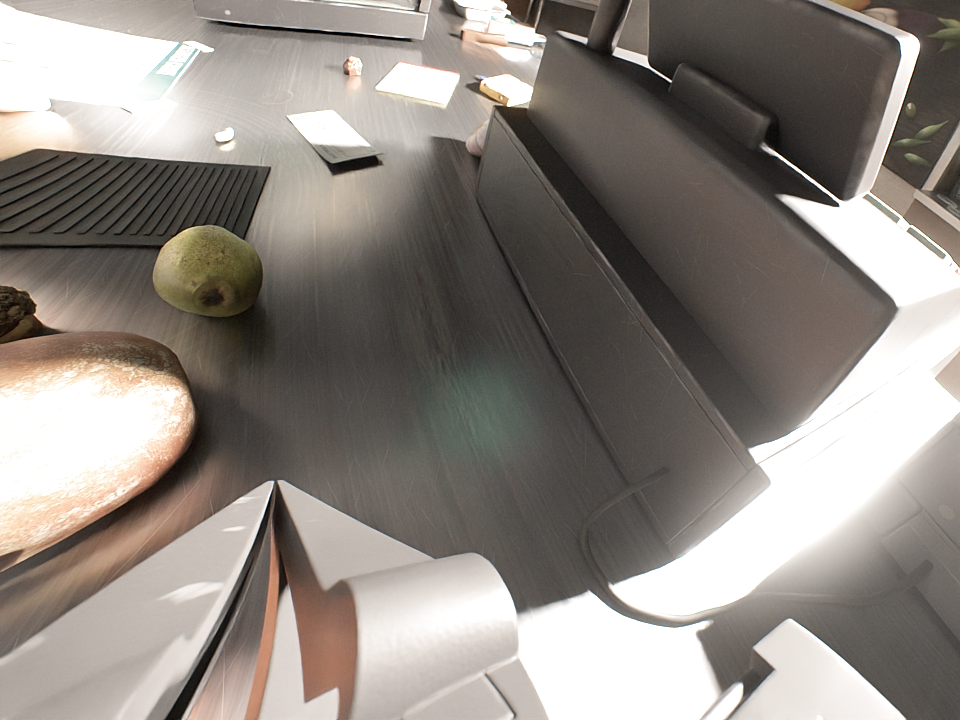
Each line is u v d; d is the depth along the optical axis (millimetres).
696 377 229
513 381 322
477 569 54
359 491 218
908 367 296
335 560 60
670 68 372
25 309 217
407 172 507
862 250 204
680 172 276
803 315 206
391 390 281
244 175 397
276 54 686
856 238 216
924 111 1602
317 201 412
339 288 336
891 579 256
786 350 213
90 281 256
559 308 345
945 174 1605
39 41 484
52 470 153
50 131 362
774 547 259
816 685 51
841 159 244
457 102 726
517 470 264
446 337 335
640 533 249
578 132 376
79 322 234
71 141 359
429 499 229
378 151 512
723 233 249
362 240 391
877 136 223
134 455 168
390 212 437
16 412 153
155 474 177
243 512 72
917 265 224
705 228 260
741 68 295
